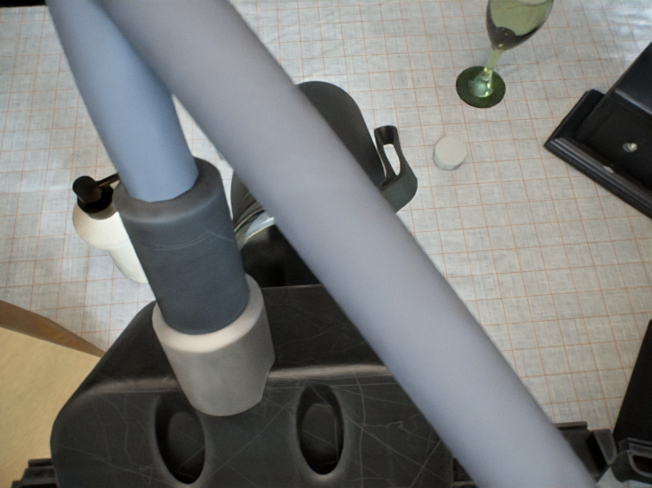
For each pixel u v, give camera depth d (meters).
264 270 0.148
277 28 0.685
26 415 0.386
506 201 0.602
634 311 0.559
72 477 0.058
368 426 0.057
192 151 0.616
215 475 0.058
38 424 0.409
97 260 0.565
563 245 0.585
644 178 0.585
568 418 0.518
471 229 0.589
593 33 0.695
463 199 0.602
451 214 0.595
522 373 0.533
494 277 0.569
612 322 0.554
